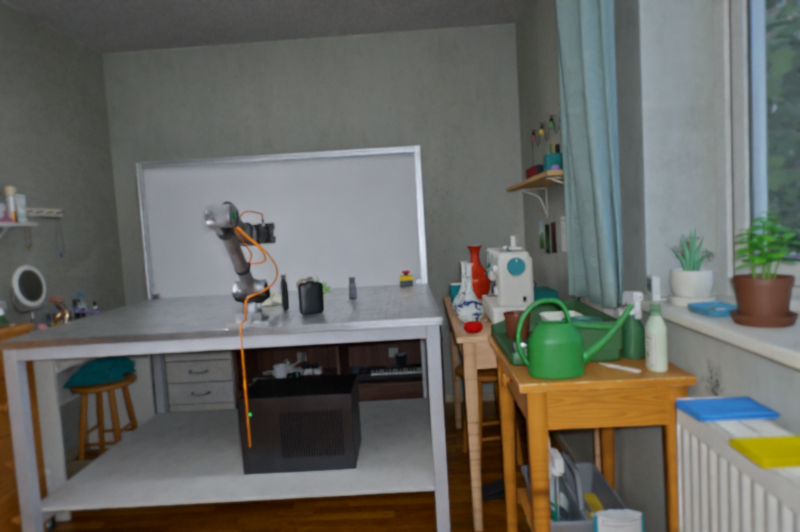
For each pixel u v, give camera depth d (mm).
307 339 1773
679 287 1359
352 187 2796
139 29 3006
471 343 1918
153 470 2120
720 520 972
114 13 2778
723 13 1438
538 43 2693
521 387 1276
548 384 1273
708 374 1239
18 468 1809
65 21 2841
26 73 2686
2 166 2497
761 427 953
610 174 1476
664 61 1503
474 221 3341
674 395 1289
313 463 2026
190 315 2135
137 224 3422
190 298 2754
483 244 3349
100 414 2860
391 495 2276
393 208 2802
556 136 2450
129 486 1993
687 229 1534
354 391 2135
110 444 2704
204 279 2834
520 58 3154
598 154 1449
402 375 3038
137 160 3393
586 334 1426
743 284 1083
